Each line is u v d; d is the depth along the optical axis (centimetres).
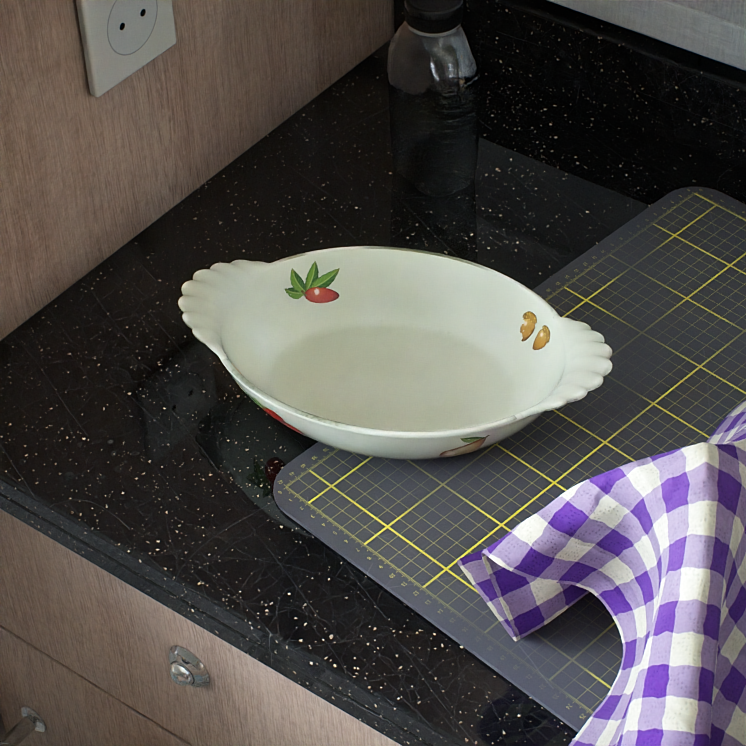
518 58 147.0
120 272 132.1
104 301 129.8
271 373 122.2
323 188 138.9
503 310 122.6
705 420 119.3
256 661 113.9
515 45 146.4
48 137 122.7
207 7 131.4
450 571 110.4
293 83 144.6
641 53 139.1
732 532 94.5
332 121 145.2
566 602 105.0
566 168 140.1
